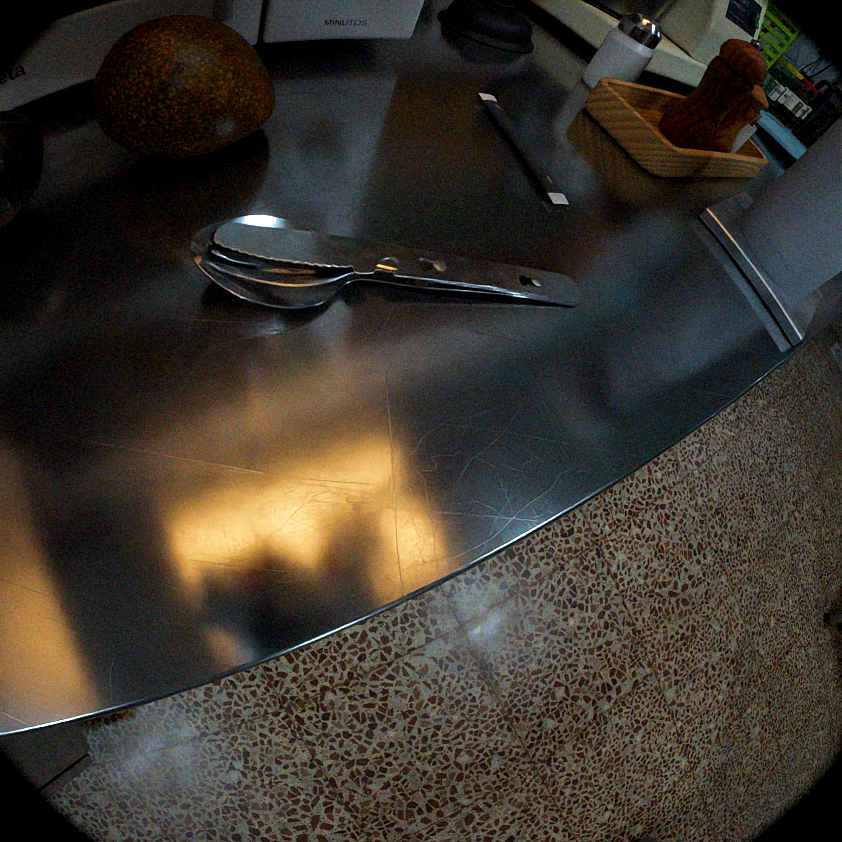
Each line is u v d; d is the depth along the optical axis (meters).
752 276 0.295
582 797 0.832
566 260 0.235
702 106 0.303
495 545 0.168
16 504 0.121
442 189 0.229
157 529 0.136
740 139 0.376
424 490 0.168
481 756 0.831
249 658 0.130
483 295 0.208
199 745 0.691
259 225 0.178
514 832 0.765
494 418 0.187
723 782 0.915
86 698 0.106
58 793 0.521
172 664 0.122
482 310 0.205
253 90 0.167
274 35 0.220
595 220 0.258
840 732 1.094
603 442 0.198
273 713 0.765
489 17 0.313
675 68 0.415
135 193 0.179
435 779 0.788
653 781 0.882
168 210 0.180
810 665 1.161
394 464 0.168
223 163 0.198
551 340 0.210
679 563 1.143
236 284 0.164
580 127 0.306
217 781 0.668
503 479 0.178
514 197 0.243
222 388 0.160
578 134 0.299
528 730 0.878
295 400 0.167
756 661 1.101
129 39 0.120
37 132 0.128
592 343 0.217
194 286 0.171
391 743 0.800
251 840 0.627
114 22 0.152
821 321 0.335
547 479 0.183
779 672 1.111
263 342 0.171
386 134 0.236
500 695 0.896
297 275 0.175
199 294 0.170
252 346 0.169
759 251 0.294
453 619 0.937
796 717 1.065
